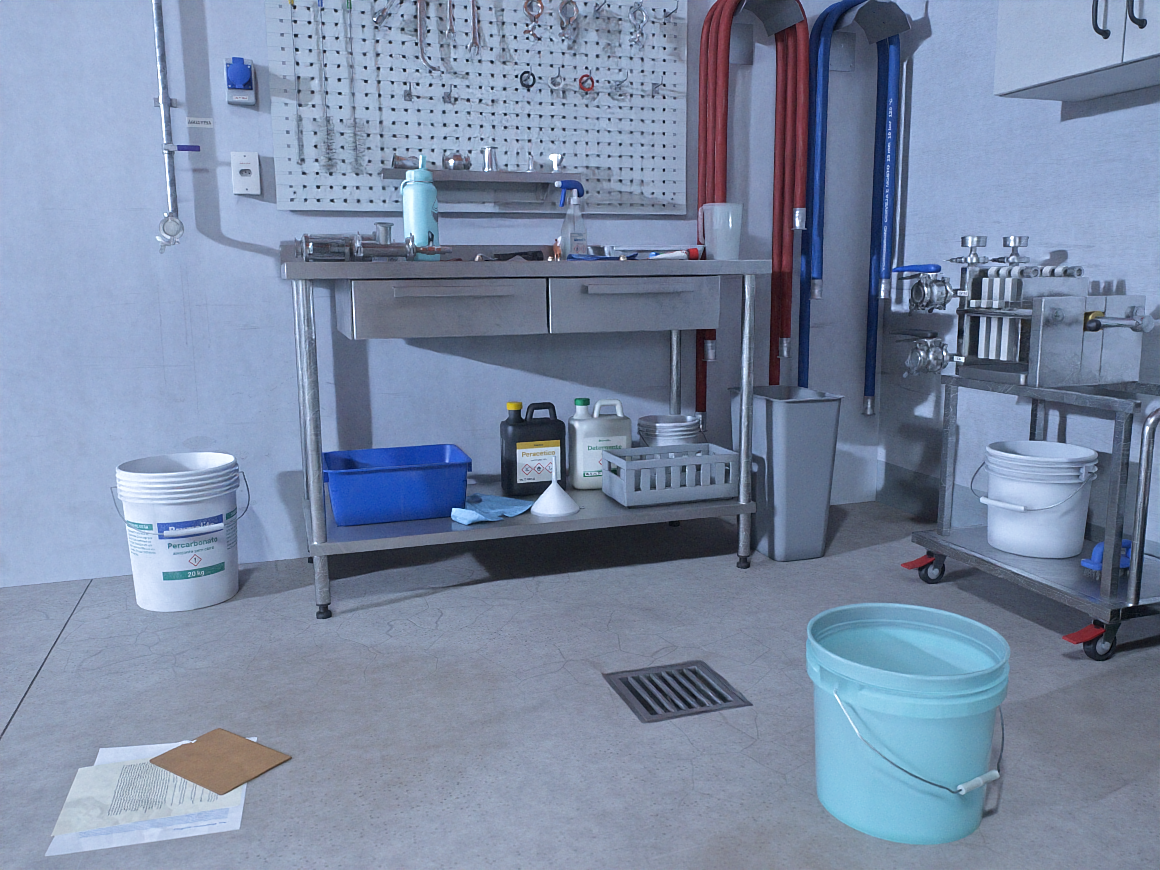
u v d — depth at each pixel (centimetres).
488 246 292.4
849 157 330.2
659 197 306.9
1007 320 237.3
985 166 291.8
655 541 304.8
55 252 257.0
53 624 236.5
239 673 205.9
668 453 288.2
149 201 262.3
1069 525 234.6
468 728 179.7
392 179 279.3
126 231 261.7
